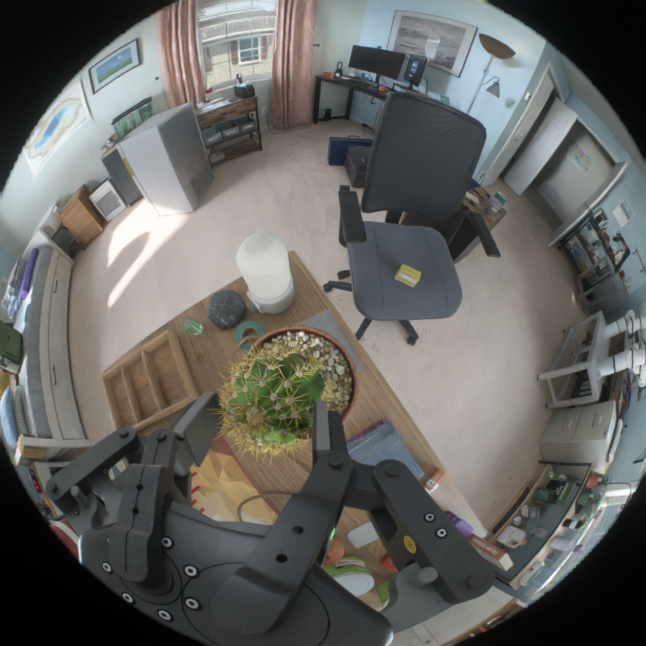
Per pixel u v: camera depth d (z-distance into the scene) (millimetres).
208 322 415
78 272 1160
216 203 1498
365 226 888
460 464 987
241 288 448
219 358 393
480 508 854
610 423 385
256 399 89
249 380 98
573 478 577
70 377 808
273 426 89
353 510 311
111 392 310
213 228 1402
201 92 1073
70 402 699
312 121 2208
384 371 1164
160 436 57
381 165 631
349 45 1151
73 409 701
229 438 342
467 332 1295
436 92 1185
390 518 52
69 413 638
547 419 1098
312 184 1641
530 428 1072
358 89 1313
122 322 1086
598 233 1135
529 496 738
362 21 745
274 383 102
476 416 1101
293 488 321
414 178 694
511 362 1250
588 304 1511
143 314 1128
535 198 2450
